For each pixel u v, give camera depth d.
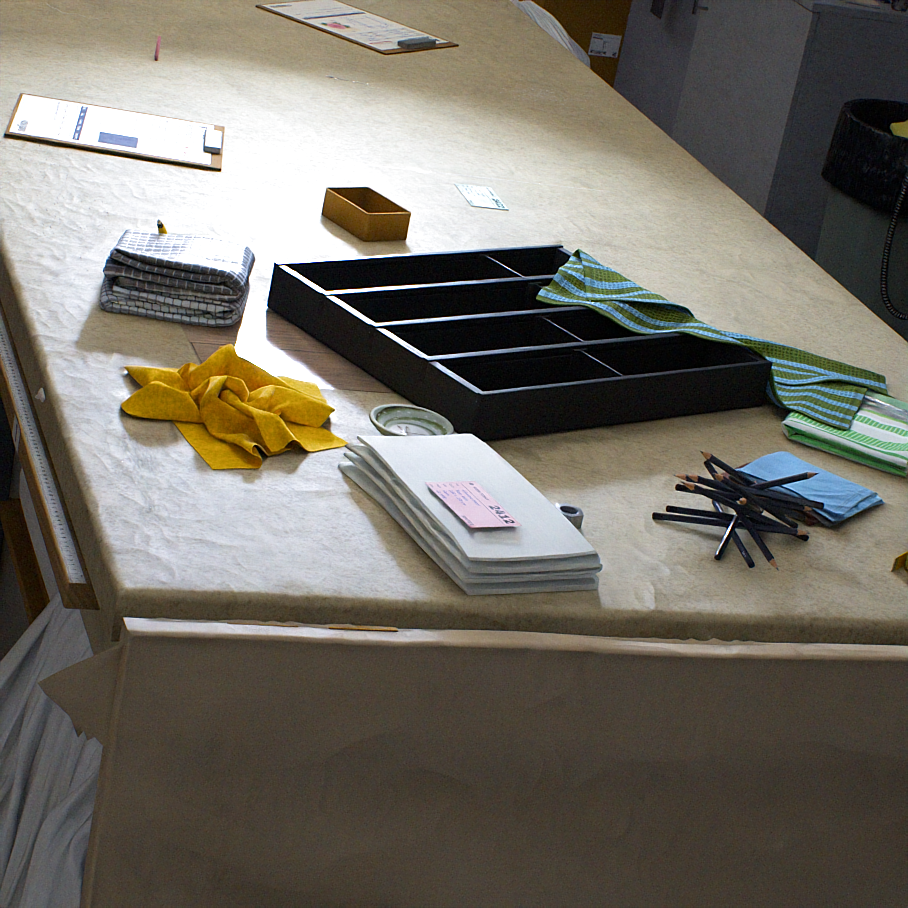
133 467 2.543
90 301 2.967
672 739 2.461
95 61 4.000
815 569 2.644
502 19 4.904
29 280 2.994
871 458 2.961
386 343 2.883
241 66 4.152
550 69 4.577
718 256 3.663
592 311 3.121
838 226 5.934
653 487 2.771
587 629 2.447
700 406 3.008
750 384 3.052
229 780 2.330
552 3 7.413
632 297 3.183
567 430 2.872
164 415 2.663
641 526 2.661
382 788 2.387
